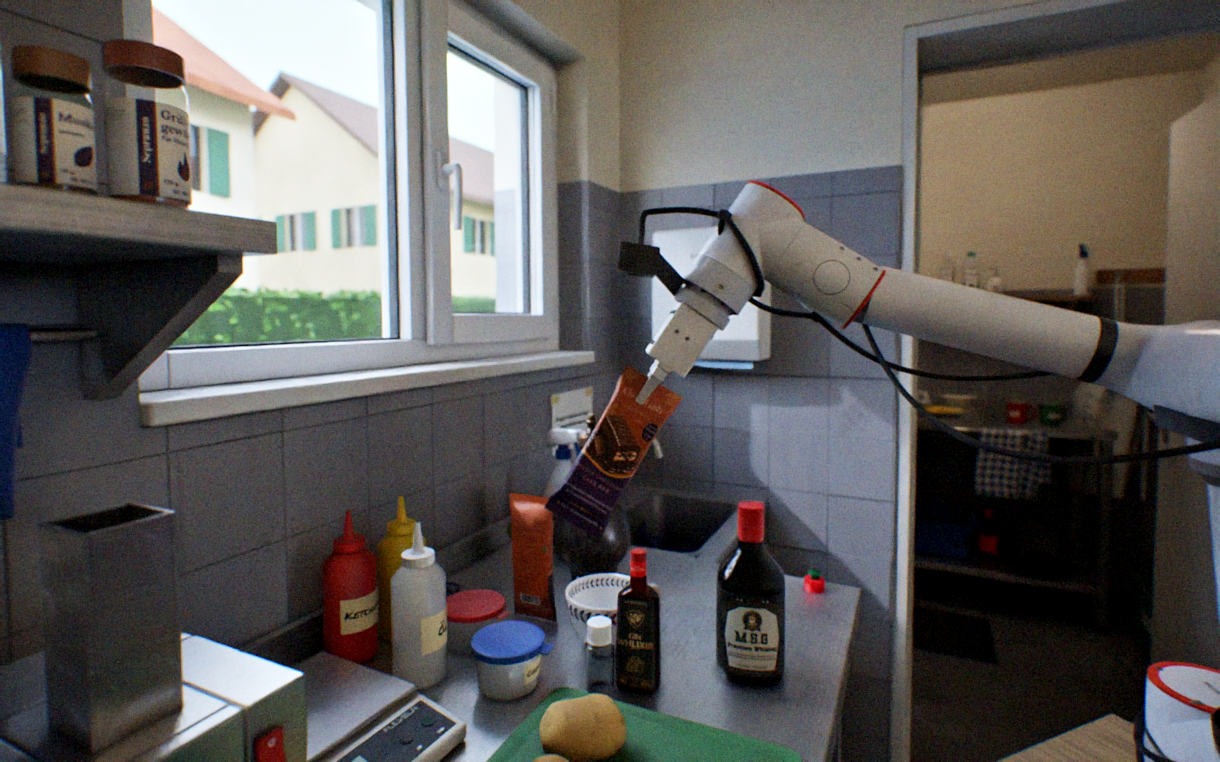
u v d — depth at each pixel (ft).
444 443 3.926
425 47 4.036
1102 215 10.251
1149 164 9.959
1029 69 9.624
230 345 3.083
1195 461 1.993
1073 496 10.443
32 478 2.103
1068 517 10.650
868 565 5.267
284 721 1.568
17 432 1.878
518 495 3.277
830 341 5.314
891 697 5.272
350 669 2.560
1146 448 10.030
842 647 2.989
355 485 3.310
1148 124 9.941
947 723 7.039
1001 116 10.794
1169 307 7.158
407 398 3.635
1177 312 6.955
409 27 3.981
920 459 11.602
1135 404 9.943
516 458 4.634
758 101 5.505
